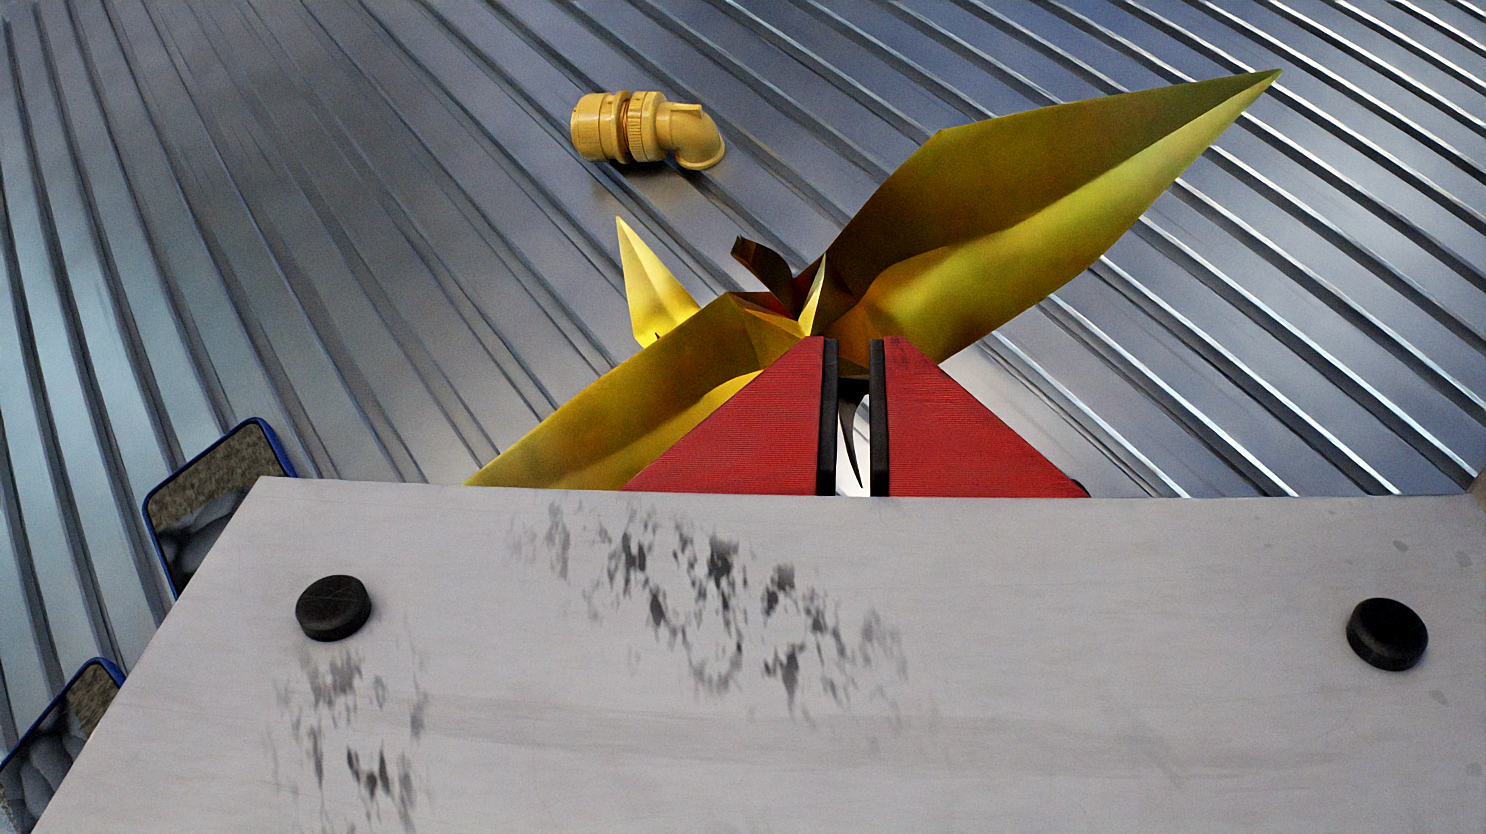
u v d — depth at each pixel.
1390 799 0.052
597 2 0.572
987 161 0.148
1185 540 0.074
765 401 0.124
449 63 0.565
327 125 0.574
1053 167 0.144
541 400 0.430
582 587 0.076
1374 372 0.352
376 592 0.077
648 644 0.071
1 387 0.487
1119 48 0.486
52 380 0.481
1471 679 0.058
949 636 0.069
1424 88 0.430
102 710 0.356
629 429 0.165
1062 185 0.145
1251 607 0.067
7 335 0.510
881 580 0.074
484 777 0.062
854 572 0.075
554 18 0.571
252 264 0.498
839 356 0.153
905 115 0.473
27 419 0.468
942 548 0.076
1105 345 0.386
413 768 0.063
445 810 0.060
